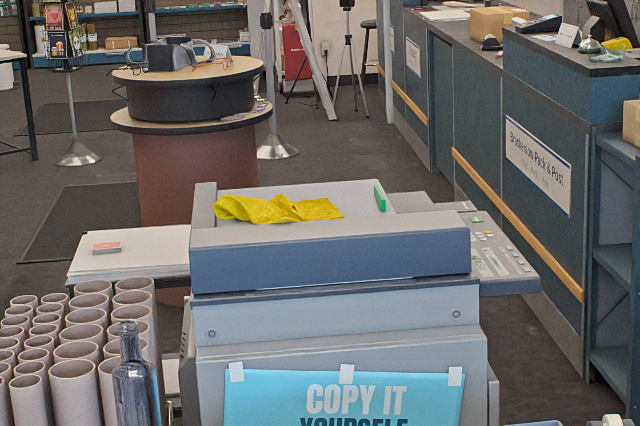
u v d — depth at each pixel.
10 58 7.262
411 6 7.272
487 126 5.029
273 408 1.971
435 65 6.399
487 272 2.067
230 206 2.158
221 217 2.186
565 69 3.775
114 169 7.186
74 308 2.111
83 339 1.952
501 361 4.011
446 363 1.979
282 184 6.601
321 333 2.014
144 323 2.018
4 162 7.545
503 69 4.656
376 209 2.204
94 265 3.119
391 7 7.808
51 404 1.913
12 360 1.895
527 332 4.256
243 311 1.986
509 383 3.833
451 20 6.411
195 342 2.213
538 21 4.372
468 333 1.996
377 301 2.005
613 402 3.655
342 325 2.013
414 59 6.925
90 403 1.824
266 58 7.167
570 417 3.569
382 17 8.321
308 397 1.970
